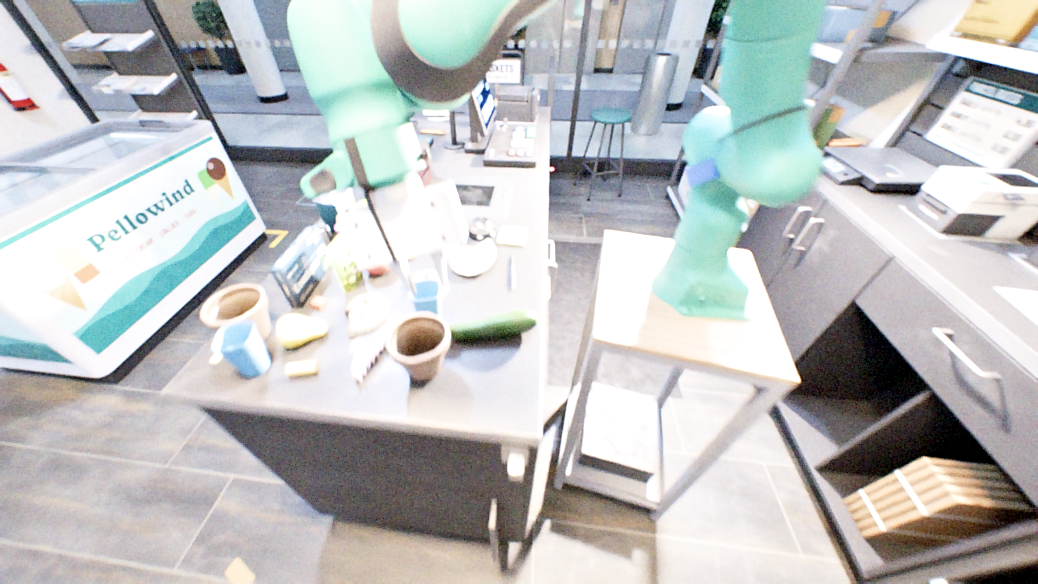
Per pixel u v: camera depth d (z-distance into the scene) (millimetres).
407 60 266
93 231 1594
